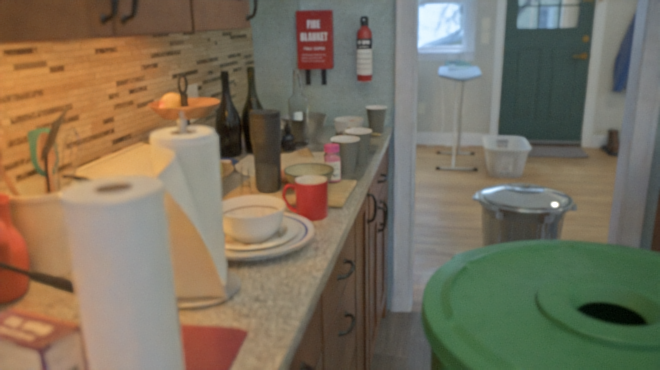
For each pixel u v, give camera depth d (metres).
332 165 1.592
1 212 0.966
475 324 0.998
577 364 0.878
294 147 2.084
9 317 0.783
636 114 2.283
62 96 1.278
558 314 0.998
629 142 2.330
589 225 3.792
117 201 0.619
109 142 1.465
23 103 1.160
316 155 1.960
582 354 0.904
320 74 2.509
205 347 0.838
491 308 1.051
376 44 2.423
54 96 1.252
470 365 0.882
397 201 2.581
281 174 1.603
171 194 0.838
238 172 1.812
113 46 1.469
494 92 6.006
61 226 1.081
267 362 0.805
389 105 2.486
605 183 4.709
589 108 5.861
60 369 0.734
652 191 2.367
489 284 1.145
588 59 5.747
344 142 1.701
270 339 0.863
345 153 1.718
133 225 0.634
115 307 0.650
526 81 5.929
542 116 5.993
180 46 1.839
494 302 1.073
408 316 2.699
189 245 0.945
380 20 2.392
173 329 0.710
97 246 0.629
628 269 1.197
